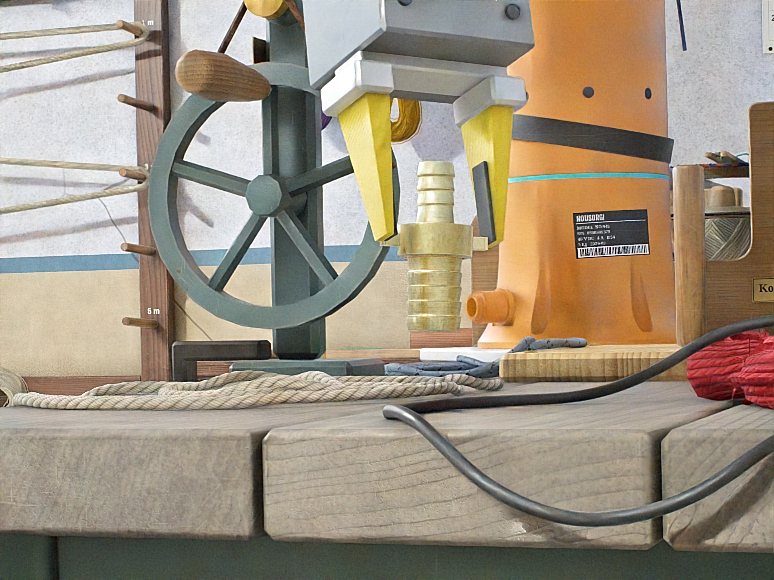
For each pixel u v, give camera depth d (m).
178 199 3.948
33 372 4.068
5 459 0.684
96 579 0.720
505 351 1.262
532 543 0.617
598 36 1.275
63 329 4.043
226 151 3.909
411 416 0.632
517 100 0.704
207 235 3.924
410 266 0.688
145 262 3.932
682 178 1.041
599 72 1.275
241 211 3.896
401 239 0.686
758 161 1.457
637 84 1.285
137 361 3.980
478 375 1.033
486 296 1.287
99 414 0.771
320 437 0.642
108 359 4.004
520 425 0.639
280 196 0.991
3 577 0.725
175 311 3.949
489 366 1.033
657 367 0.761
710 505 0.594
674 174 1.046
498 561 0.663
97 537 0.719
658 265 1.292
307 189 0.996
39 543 0.720
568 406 0.752
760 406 0.720
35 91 4.069
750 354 0.745
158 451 0.662
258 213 0.995
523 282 1.293
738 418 0.650
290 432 0.648
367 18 0.675
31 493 0.680
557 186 1.279
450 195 0.689
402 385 0.844
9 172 4.091
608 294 1.269
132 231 3.986
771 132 1.454
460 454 0.612
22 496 0.682
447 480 0.625
